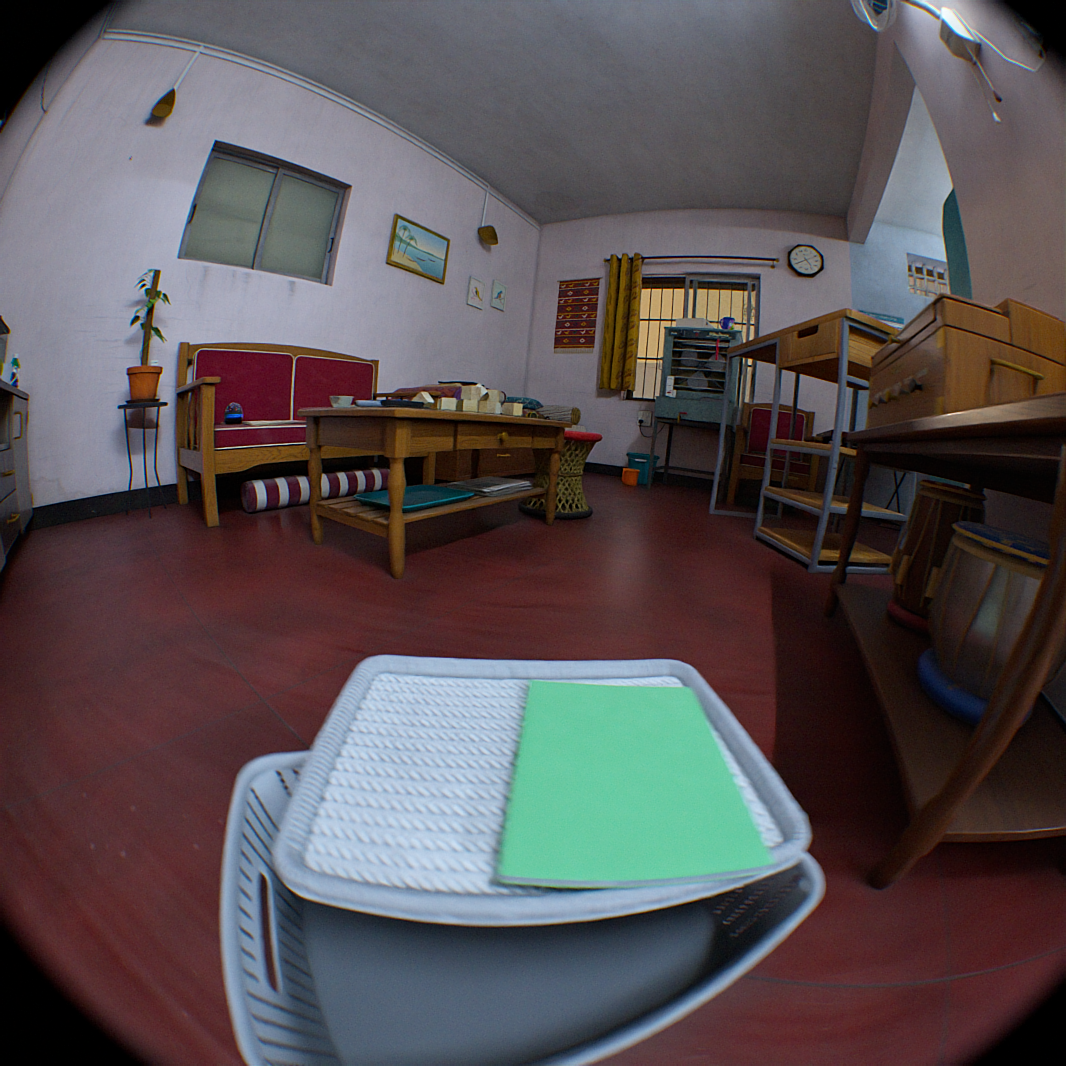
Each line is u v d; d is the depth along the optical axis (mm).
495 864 198
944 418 335
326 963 160
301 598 815
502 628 811
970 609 350
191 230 1186
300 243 1771
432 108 1732
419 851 199
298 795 206
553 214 3407
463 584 1013
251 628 653
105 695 342
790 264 2661
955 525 422
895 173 1498
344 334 2191
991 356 339
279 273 1729
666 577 1187
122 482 1207
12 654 267
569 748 297
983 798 208
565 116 1871
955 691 360
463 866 194
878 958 141
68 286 679
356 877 168
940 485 573
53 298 629
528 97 1674
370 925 213
